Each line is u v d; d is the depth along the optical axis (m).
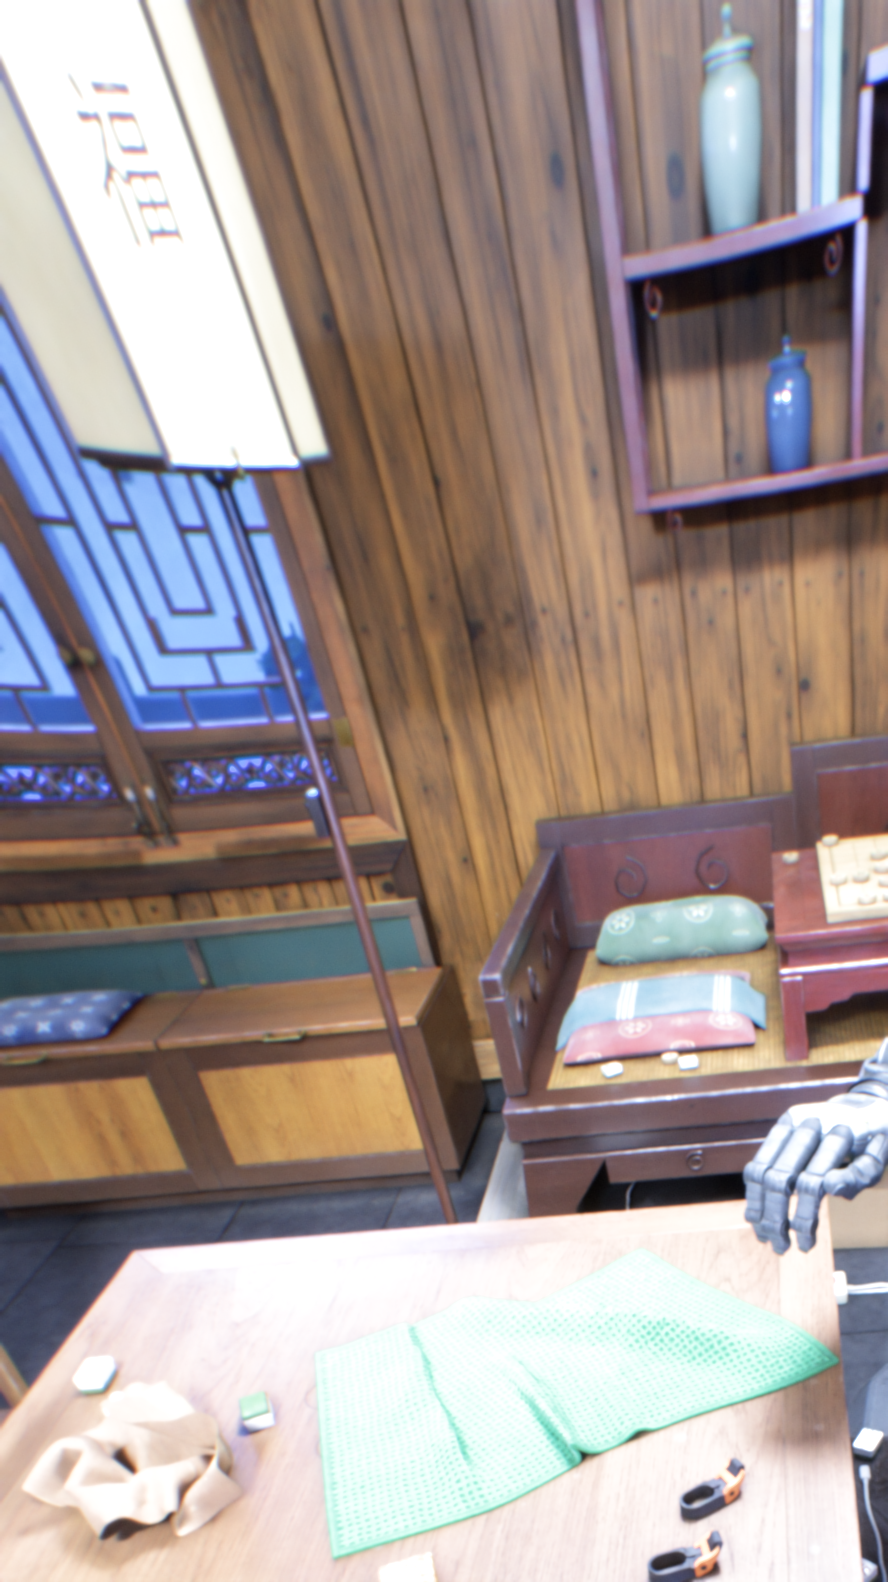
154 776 2.950
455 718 2.871
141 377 1.537
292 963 3.161
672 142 2.400
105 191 1.495
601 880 3.025
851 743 2.819
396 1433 1.146
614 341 2.502
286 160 2.445
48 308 1.556
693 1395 1.141
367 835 3.017
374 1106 3.034
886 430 2.558
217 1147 3.112
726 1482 1.031
